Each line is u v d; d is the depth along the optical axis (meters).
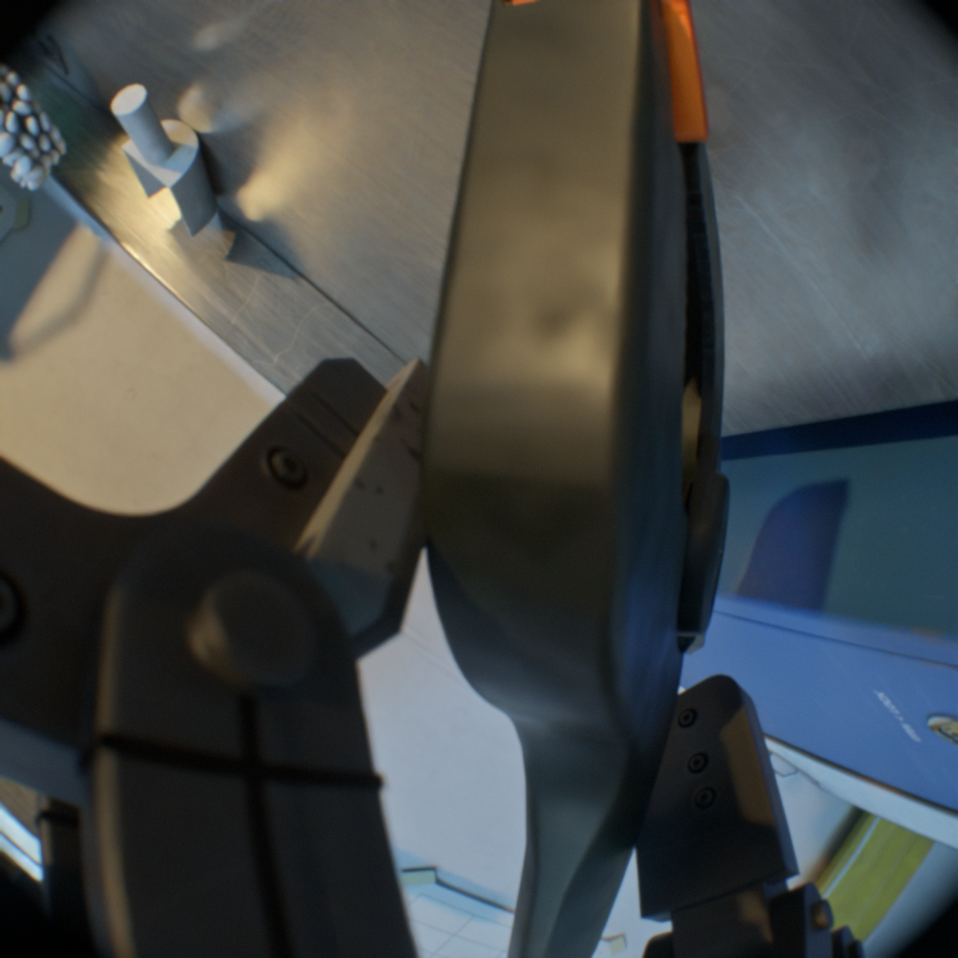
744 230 0.127
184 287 0.384
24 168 0.247
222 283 0.393
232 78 0.206
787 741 0.381
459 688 0.453
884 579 0.128
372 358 0.424
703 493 0.067
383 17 0.130
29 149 0.244
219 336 0.392
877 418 0.171
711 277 0.067
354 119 0.190
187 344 0.405
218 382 0.412
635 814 0.061
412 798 0.435
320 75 0.174
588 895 0.061
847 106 0.077
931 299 0.098
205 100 0.241
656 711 0.057
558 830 0.060
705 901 0.054
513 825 0.458
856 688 0.166
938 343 0.105
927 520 0.125
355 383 0.052
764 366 0.167
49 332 0.367
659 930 0.499
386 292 0.332
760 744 0.070
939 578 0.110
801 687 0.216
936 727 0.131
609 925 0.480
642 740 0.052
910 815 0.293
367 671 0.433
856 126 0.080
